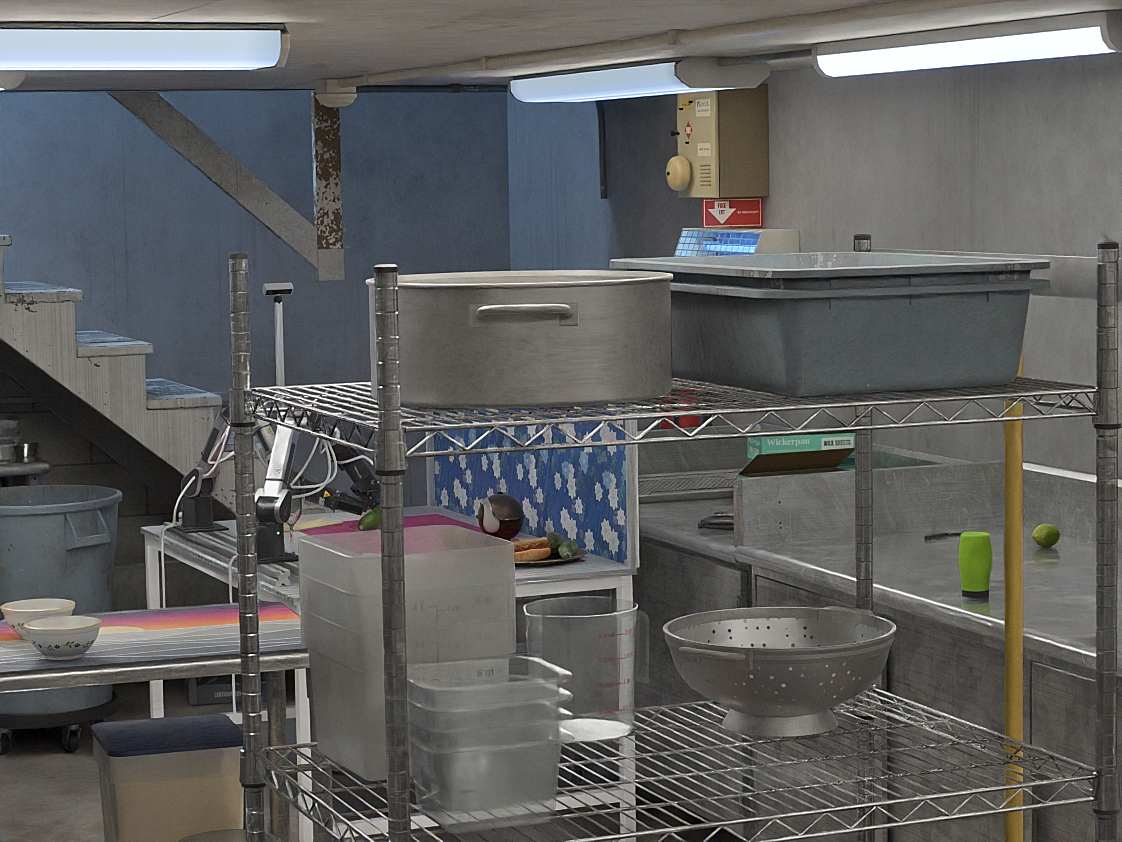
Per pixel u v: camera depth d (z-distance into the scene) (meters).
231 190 8.448
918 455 6.937
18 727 8.026
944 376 2.945
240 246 9.397
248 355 3.140
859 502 3.492
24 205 9.080
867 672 3.186
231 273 3.128
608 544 6.753
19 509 7.924
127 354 8.347
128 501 9.282
